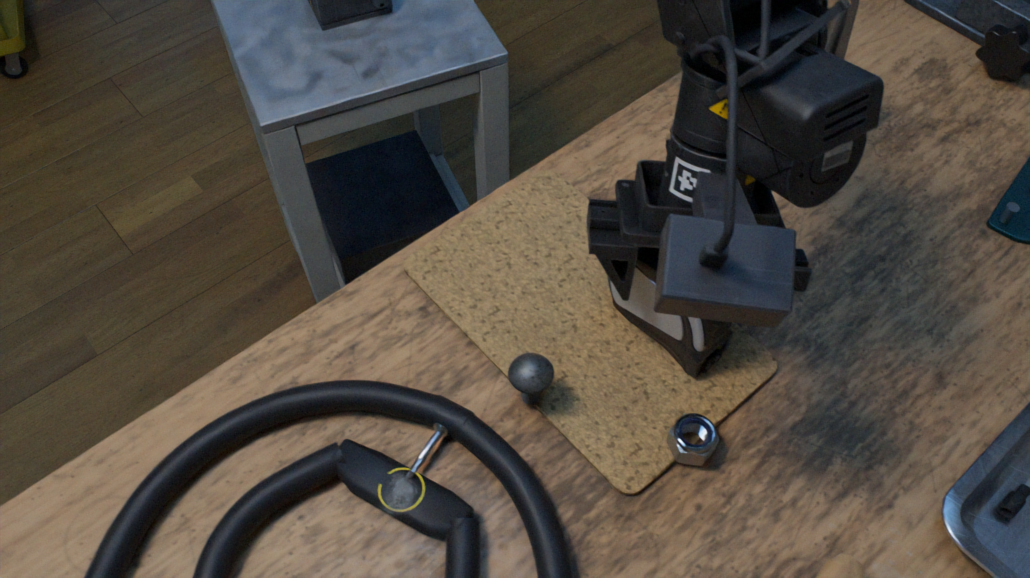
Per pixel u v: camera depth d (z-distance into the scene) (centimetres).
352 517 58.7
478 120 120.0
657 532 58.1
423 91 110.1
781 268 44.7
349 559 57.0
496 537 57.9
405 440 61.9
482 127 119.3
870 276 70.2
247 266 177.8
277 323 169.8
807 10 48.7
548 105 204.9
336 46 111.4
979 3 84.5
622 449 61.0
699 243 45.1
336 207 144.9
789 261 44.8
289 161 109.4
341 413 63.1
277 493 57.6
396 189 147.2
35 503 59.2
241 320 170.2
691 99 51.1
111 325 169.5
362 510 59.0
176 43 217.7
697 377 64.3
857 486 59.9
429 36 112.5
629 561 57.0
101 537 57.8
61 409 159.0
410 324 67.6
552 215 73.2
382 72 108.6
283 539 57.8
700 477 60.3
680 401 63.1
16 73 208.8
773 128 45.4
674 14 48.0
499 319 67.2
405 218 143.6
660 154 77.9
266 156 149.8
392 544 57.6
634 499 59.4
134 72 211.5
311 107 105.0
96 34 219.8
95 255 179.4
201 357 165.4
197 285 175.0
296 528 58.2
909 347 66.4
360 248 140.0
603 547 57.5
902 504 59.2
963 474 57.9
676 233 45.3
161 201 187.8
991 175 76.6
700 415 60.0
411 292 69.3
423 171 149.6
